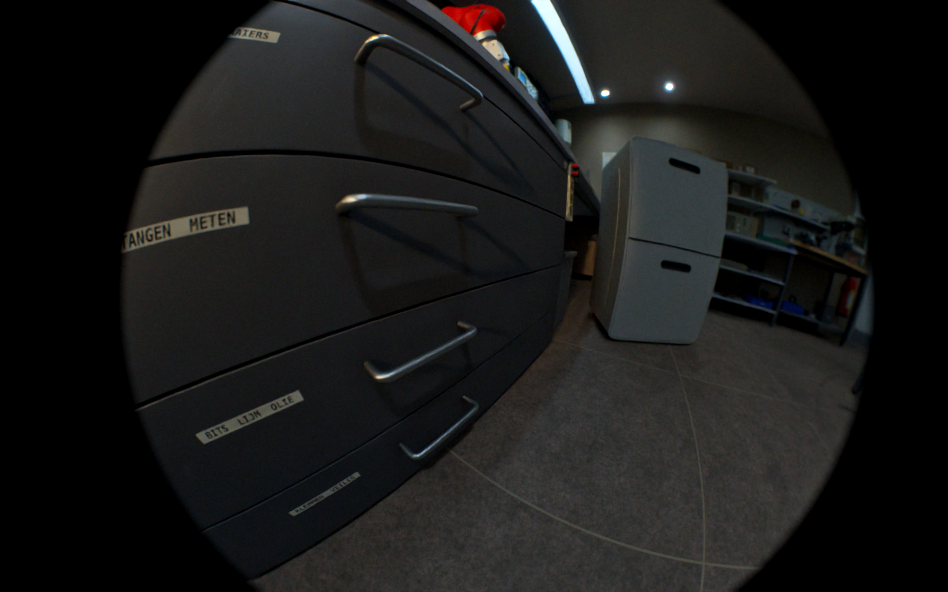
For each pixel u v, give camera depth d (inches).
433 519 7.66
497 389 17.33
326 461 5.20
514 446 13.66
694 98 35.49
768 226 36.00
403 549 5.44
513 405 18.16
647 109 53.66
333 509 5.03
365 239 5.91
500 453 13.01
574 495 9.27
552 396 19.27
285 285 3.98
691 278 23.77
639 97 50.82
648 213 22.83
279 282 3.80
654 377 20.61
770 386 12.38
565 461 12.03
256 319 3.31
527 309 18.74
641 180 21.49
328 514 4.73
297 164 3.28
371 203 4.54
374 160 5.32
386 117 4.83
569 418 16.28
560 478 10.69
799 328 27.11
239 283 2.78
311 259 4.52
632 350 27.39
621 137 67.01
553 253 21.69
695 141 46.81
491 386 16.19
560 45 27.57
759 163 30.19
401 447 8.53
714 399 14.53
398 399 8.41
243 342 2.98
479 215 10.48
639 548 4.70
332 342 5.55
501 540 6.71
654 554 3.98
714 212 19.27
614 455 11.83
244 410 2.80
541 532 7.08
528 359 22.35
